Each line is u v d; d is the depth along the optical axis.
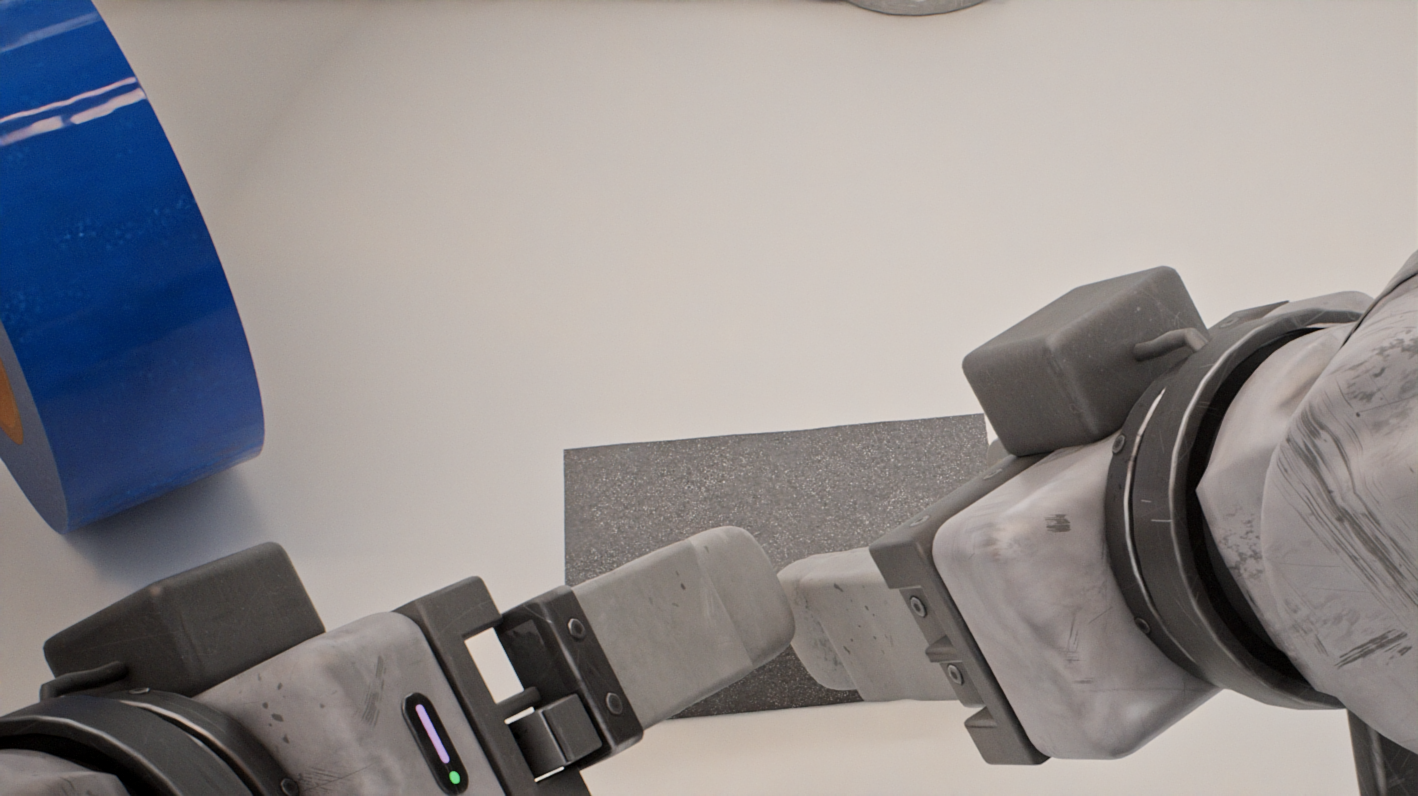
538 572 0.750
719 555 0.617
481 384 0.797
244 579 0.554
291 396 0.795
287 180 0.856
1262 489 0.508
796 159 0.860
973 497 0.569
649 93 0.881
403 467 0.776
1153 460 0.524
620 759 0.709
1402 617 0.474
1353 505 0.465
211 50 0.898
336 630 0.527
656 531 0.725
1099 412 0.555
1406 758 0.549
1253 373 0.520
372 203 0.849
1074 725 0.549
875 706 0.719
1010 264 0.828
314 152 0.864
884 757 0.708
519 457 0.778
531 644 0.560
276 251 0.835
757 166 0.858
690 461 0.741
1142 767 0.705
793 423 0.786
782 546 0.721
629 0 0.912
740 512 0.729
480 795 0.536
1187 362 0.534
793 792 0.701
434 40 0.900
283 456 0.780
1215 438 0.524
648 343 0.807
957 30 0.900
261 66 0.892
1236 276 0.823
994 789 0.701
